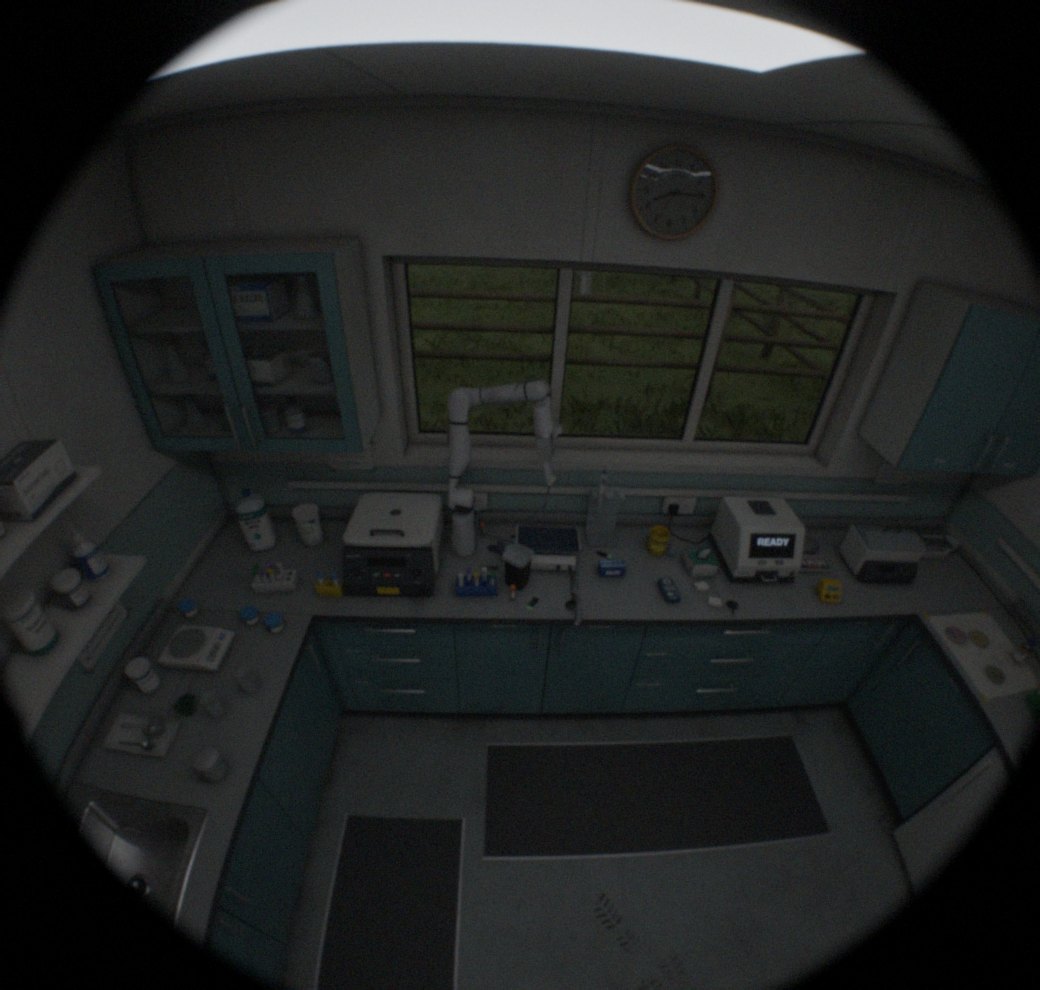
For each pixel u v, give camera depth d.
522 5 0.393
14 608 1.008
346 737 2.355
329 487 2.237
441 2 0.384
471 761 2.300
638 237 1.669
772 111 1.159
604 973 1.604
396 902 1.781
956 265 1.699
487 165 1.526
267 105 1.358
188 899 1.041
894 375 1.903
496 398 1.863
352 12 0.399
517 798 2.164
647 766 2.309
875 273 1.734
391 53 0.796
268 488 2.254
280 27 0.418
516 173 1.543
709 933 1.715
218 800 1.275
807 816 2.097
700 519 2.406
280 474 2.210
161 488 1.803
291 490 2.264
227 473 2.197
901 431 1.869
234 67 0.778
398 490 2.280
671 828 2.068
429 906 1.779
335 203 1.573
